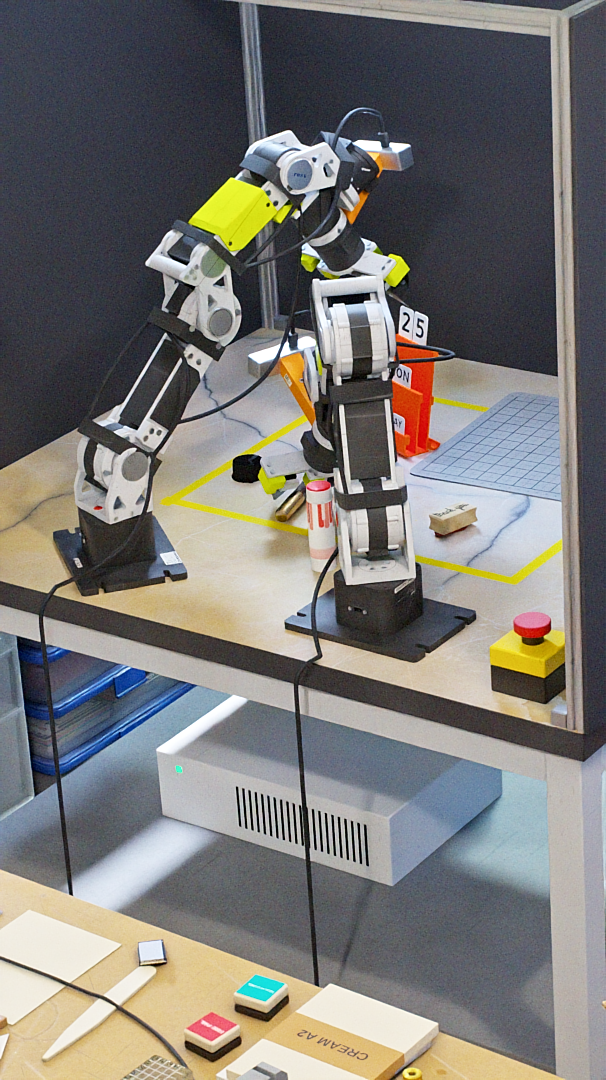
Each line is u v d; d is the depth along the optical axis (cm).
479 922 348.6
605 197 272.0
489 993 334.6
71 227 367.8
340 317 307.9
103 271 375.1
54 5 356.5
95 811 379.1
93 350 376.7
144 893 359.4
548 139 369.9
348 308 309.1
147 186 379.4
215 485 356.9
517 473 353.9
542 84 367.2
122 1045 231.4
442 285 388.9
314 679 311.4
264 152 333.1
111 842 371.4
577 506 281.4
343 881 359.1
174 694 438.5
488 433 366.3
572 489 280.9
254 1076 180.2
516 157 373.9
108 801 381.3
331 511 329.0
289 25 387.0
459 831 368.6
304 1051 225.6
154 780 385.8
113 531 332.5
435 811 362.5
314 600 316.9
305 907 354.1
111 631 327.2
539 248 377.3
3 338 360.9
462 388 381.9
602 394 279.6
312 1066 223.7
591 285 273.2
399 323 363.9
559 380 276.7
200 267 327.3
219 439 370.6
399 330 364.1
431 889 356.2
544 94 367.6
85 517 333.9
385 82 381.4
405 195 386.7
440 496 349.6
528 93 369.0
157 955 241.2
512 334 385.2
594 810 300.1
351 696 309.2
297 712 309.5
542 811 372.1
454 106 376.4
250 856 366.0
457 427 369.5
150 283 384.1
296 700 308.8
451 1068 225.8
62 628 333.3
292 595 326.4
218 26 385.4
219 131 390.3
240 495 353.6
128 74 371.4
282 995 234.1
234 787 366.9
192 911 354.8
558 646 298.9
